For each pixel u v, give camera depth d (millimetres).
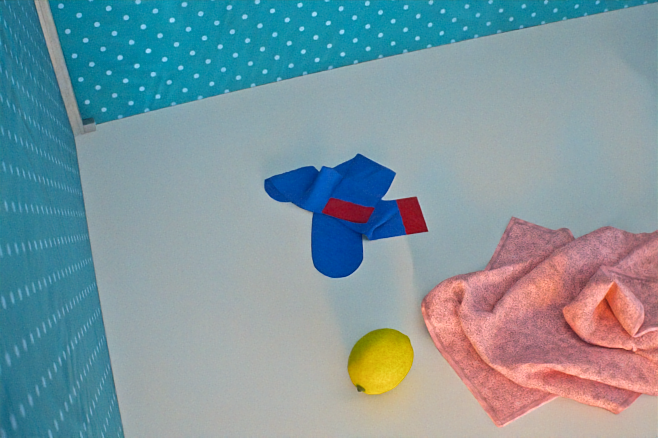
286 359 1150
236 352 1160
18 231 697
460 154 1416
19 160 793
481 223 1309
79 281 1041
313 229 1308
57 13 1331
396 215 1323
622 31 1652
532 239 1277
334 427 1076
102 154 1446
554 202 1334
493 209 1328
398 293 1221
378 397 1104
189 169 1412
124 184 1393
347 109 1505
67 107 1435
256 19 1462
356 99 1523
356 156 1406
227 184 1385
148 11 1384
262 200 1357
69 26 1354
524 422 1070
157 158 1434
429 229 1304
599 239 1237
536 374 1099
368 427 1074
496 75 1560
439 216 1322
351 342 1166
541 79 1549
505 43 1629
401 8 1542
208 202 1358
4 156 714
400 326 1181
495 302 1190
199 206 1353
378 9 1528
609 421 1064
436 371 1129
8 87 825
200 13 1419
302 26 1502
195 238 1306
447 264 1255
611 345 1120
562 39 1635
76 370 822
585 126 1457
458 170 1390
